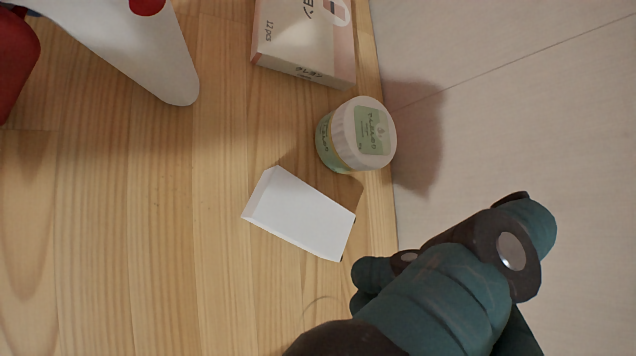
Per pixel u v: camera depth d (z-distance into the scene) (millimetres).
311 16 203
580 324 117
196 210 152
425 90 222
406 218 240
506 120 163
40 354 95
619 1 100
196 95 156
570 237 127
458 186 195
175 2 160
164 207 142
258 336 159
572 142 128
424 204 223
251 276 164
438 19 207
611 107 110
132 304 124
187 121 156
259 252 169
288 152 193
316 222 168
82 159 121
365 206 227
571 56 125
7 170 100
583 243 121
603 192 114
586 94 120
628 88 102
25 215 103
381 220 236
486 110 175
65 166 116
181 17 161
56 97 117
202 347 140
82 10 57
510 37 157
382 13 266
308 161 201
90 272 116
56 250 109
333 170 207
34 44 61
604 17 108
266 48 175
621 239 105
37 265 102
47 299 102
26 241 101
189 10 165
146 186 138
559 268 131
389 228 240
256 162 178
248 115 179
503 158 165
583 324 116
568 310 124
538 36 141
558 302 129
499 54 164
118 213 128
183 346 134
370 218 229
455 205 197
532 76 146
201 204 154
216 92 169
